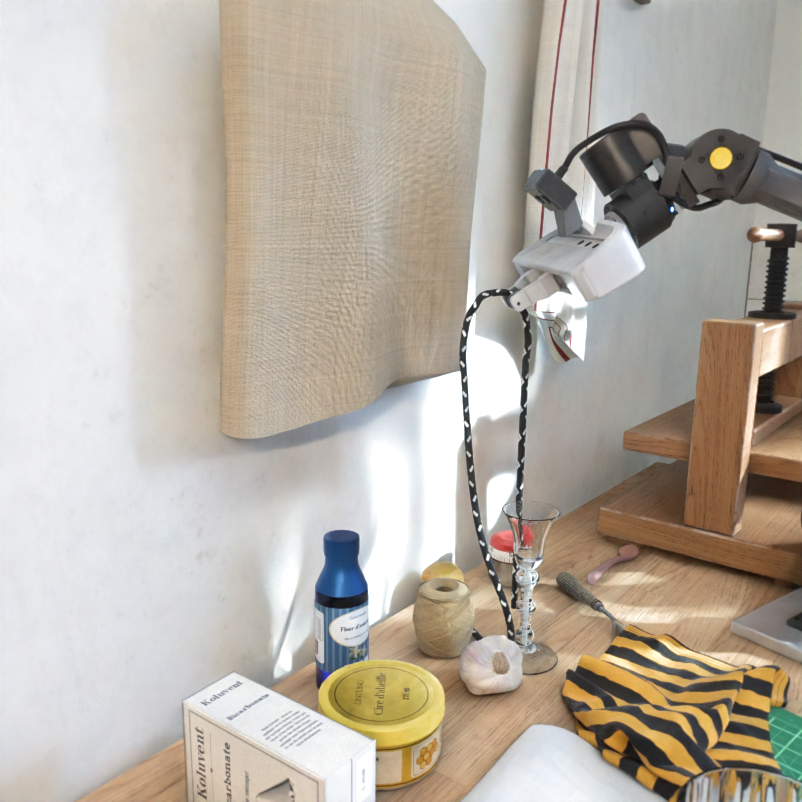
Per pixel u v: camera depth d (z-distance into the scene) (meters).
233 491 0.747
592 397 1.369
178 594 0.712
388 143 0.750
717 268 1.820
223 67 0.610
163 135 0.634
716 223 1.768
